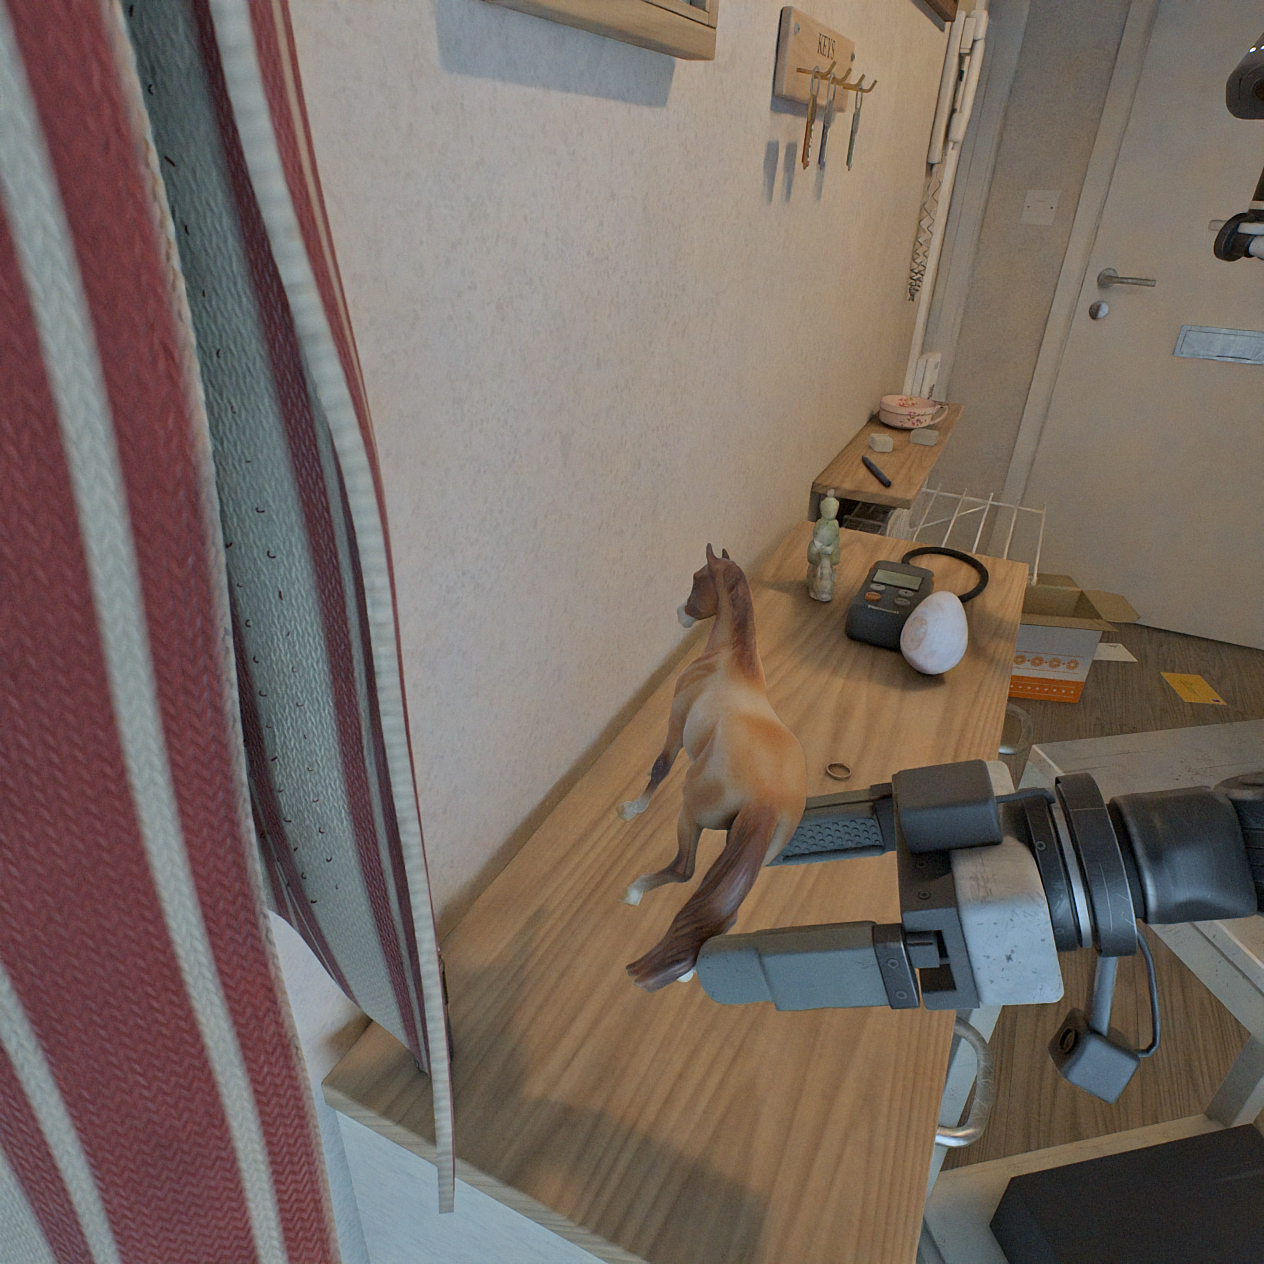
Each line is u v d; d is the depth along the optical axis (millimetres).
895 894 589
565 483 582
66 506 127
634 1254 390
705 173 668
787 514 1203
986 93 2318
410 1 356
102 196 112
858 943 317
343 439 143
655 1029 491
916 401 1615
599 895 579
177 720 152
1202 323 2380
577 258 525
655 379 676
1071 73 2269
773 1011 504
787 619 941
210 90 158
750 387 905
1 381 116
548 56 450
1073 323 2512
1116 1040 347
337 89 333
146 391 125
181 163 165
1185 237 2315
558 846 619
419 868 200
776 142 796
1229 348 2371
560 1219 403
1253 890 307
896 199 1362
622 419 639
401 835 193
